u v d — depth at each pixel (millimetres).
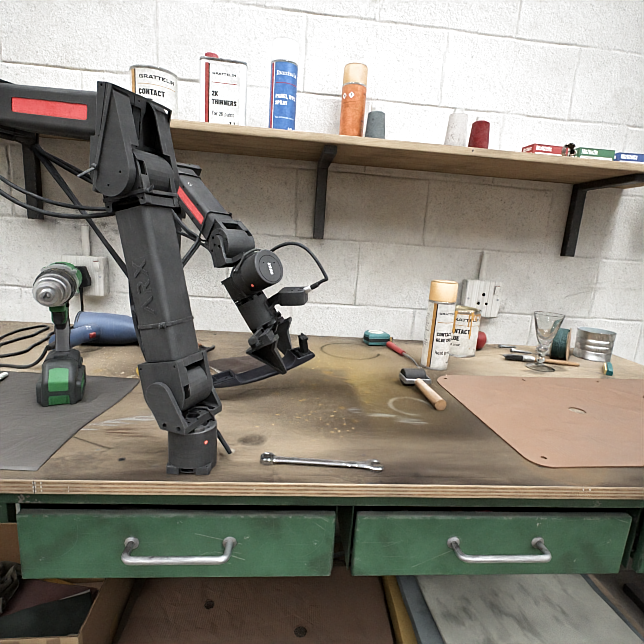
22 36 1077
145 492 502
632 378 1075
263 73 1142
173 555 563
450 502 582
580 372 1097
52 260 1201
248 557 574
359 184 1227
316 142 955
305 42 1137
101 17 1082
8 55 1083
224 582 1144
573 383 987
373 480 535
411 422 716
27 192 537
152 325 491
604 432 723
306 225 1239
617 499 605
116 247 1208
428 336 1023
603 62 1212
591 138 1256
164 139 504
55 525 539
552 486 550
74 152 1146
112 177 455
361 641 1010
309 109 1172
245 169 1193
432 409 780
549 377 1022
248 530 564
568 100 1227
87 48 1094
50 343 864
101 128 446
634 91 1237
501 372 1047
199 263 1237
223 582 1144
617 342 1410
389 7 1135
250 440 616
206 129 923
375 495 529
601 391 943
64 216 544
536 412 792
